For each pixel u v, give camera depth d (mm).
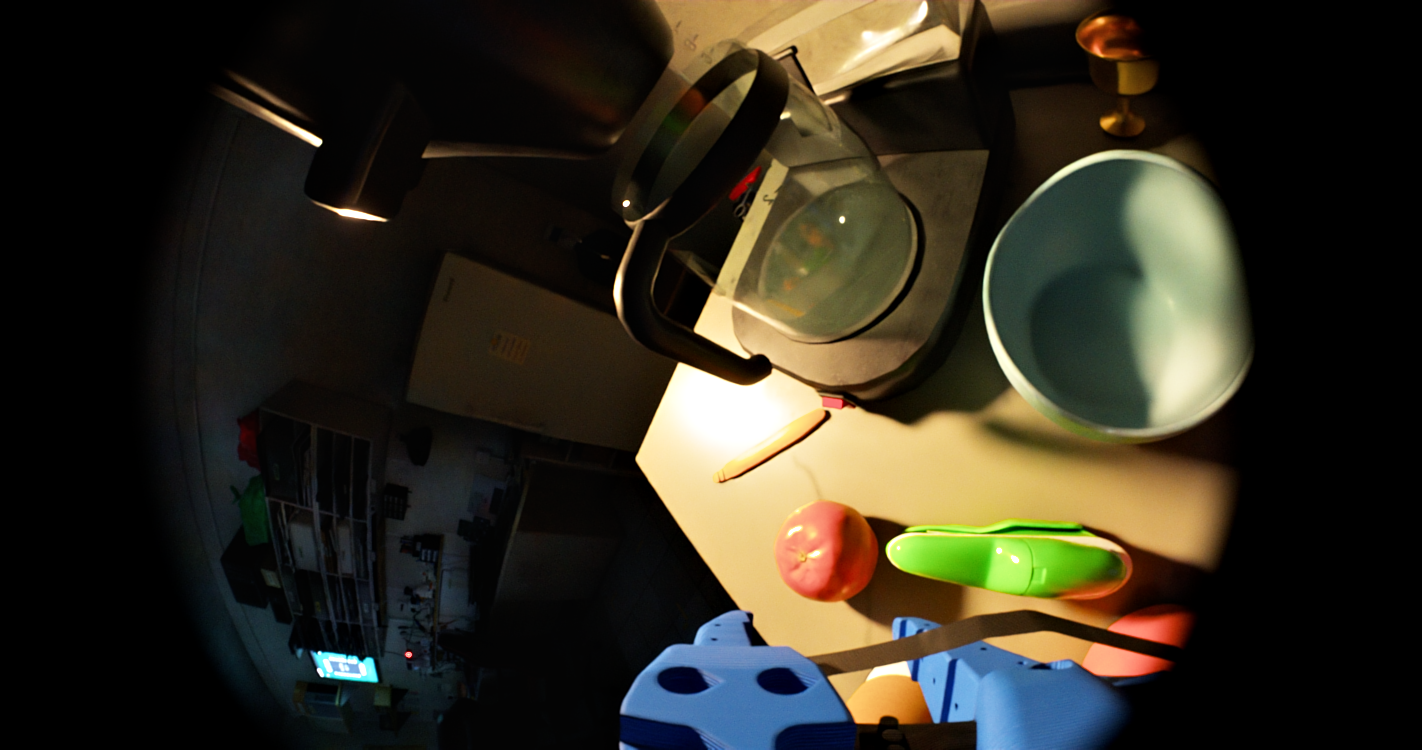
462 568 1915
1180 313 63
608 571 2053
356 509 1158
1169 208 54
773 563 229
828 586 149
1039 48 114
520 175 1328
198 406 758
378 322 1275
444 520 1758
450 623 1991
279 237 872
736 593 245
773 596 218
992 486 135
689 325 1852
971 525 137
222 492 892
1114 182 70
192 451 752
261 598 822
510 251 1513
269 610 1123
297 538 973
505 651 1445
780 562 176
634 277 133
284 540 954
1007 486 128
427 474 1627
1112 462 88
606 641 1837
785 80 103
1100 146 99
